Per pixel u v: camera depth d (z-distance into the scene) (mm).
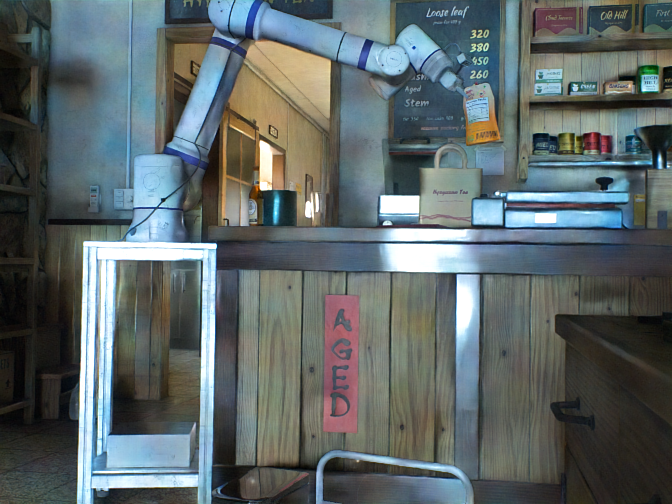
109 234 4685
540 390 2266
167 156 2568
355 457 1450
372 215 4441
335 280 2370
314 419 2373
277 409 2390
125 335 4655
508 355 2282
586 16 4260
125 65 4700
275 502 1748
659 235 2183
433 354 2317
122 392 4652
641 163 4017
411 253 2311
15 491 2772
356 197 4457
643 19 4127
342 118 4479
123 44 4704
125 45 4702
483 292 2303
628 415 715
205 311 2485
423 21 4402
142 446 2516
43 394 4043
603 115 4235
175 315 7284
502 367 2284
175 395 4788
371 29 4462
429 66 2689
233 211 7107
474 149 4350
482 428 2291
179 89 5851
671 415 500
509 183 4320
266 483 1815
